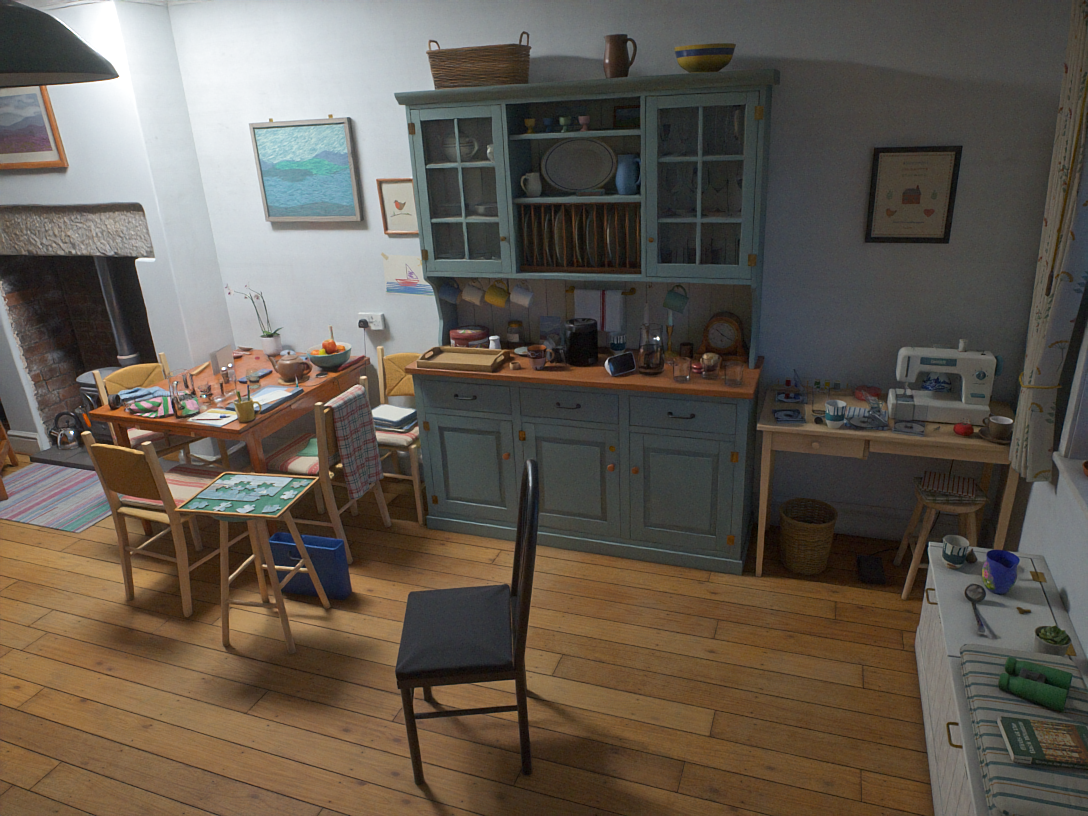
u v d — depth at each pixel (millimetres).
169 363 4353
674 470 3336
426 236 3543
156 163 3936
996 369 2920
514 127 3301
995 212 2988
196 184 4199
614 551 3580
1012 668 1959
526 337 3856
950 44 2839
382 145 3783
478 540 3790
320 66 3743
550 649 2995
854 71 2979
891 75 2941
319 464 3471
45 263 4949
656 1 3130
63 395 5151
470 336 3724
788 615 3118
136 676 2954
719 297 3450
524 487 2463
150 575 3629
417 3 3468
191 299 4237
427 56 3542
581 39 3284
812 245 3268
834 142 3095
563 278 3388
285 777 2463
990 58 2812
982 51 2813
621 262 3460
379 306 4133
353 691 2826
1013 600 2399
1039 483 2750
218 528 4027
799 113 3100
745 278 3117
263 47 3810
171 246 4075
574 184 3438
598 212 3431
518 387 3449
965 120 2911
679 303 3297
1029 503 2854
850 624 3044
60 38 1089
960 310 3160
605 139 3368
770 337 3473
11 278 4749
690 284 3473
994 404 3180
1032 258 3002
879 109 2997
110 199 4063
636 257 3446
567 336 3448
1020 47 2769
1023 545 2883
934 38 2850
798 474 3665
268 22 3752
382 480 4471
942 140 2962
